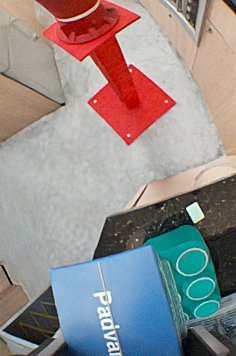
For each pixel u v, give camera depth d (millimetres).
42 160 1460
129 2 1201
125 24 401
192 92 1163
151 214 388
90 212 1384
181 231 335
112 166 1328
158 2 821
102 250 418
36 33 994
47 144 1442
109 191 1342
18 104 1076
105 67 657
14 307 1379
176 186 624
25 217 1536
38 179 1476
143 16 1188
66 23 367
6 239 1628
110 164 1330
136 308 57
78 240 1422
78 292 68
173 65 1178
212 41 592
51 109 1364
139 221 395
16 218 1568
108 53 585
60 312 64
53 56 1320
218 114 977
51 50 1309
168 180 944
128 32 1232
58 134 1415
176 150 1220
